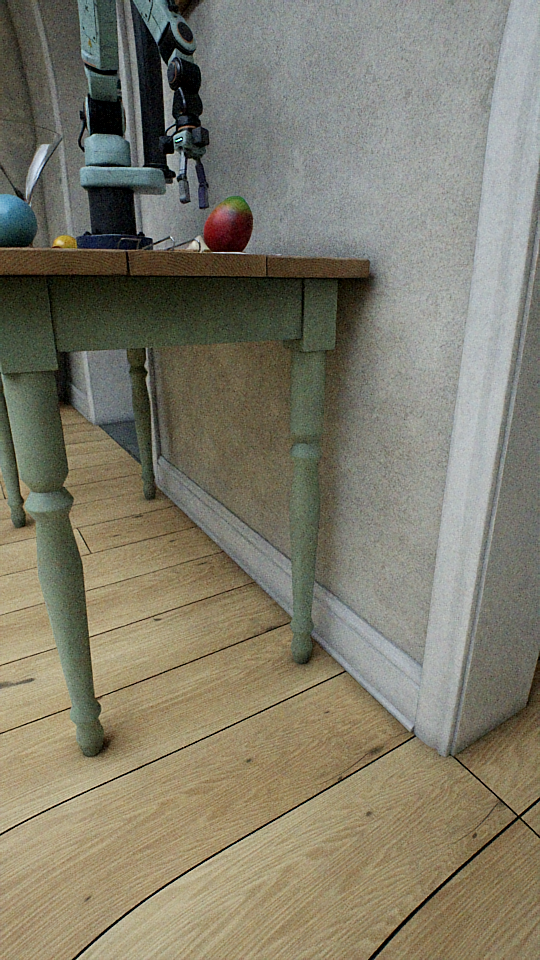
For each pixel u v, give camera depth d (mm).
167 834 719
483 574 724
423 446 779
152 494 1830
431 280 712
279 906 637
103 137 1076
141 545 1521
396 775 811
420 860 688
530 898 658
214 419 1438
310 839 714
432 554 804
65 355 3252
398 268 759
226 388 1334
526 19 530
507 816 746
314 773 816
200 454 1578
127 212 1128
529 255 578
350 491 955
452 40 619
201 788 789
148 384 1824
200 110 892
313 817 745
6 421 1505
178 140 889
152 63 1081
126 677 1014
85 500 1831
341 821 739
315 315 797
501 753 848
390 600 913
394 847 704
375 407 855
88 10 945
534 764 827
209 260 648
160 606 1236
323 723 911
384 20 699
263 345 1133
